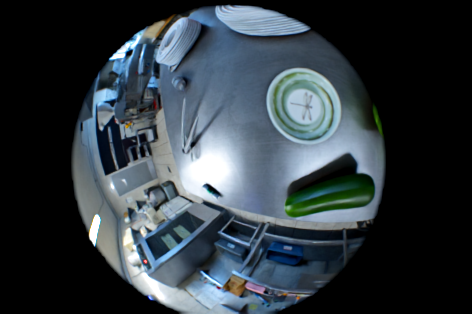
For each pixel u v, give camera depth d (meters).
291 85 0.097
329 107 0.078
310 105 0.095
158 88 1.959
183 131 0.239
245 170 0.198
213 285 0.799
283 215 0.178
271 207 0.190
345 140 0.082
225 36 0.109
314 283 0.257
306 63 0.075
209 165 0.252
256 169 0.183
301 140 0.107
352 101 0.055
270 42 0.083
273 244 1.037
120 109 1.305
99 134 1.802
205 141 0.233
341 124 0.080
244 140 0.178
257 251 1.399
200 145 0.248
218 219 1.606
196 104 0.212
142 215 2.410
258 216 1.430
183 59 0.184
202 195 0.324
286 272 0.830
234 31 0.095
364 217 0.060
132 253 1.155
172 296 0.502
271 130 0.146
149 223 2.362
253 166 0.185
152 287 0.536
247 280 0.585
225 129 0.192
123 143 2.779
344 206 0.068
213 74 0.162
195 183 0.323
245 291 0.698
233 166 0.211
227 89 0.160
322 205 0.092
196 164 0.283
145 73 1.441
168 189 2.703
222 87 0.164
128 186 2.949
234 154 0.200
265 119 0.145
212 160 0.240
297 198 0.122
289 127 0.119
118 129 2.516
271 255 1.112
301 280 0.375
